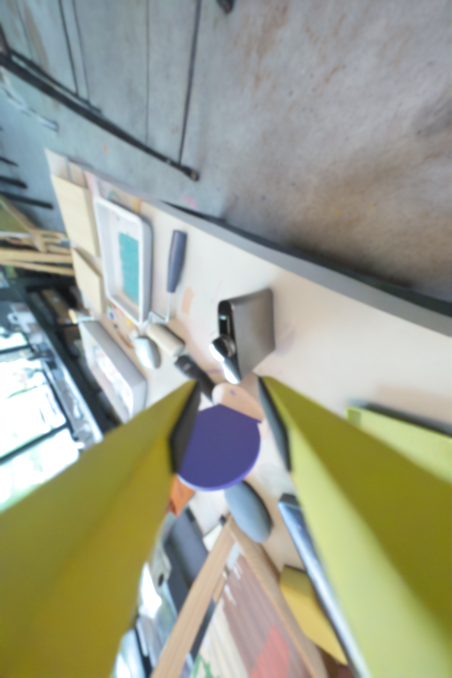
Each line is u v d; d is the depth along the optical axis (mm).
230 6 798
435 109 576
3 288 2679
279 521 350
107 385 843
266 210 903
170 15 978
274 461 311
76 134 1851
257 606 396
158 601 600
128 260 431
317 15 677
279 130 794
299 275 199
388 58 607
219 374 340
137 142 842
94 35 1327
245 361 182
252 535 364
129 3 1104
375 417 188
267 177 863
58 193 540
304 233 826
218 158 992
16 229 1035
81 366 2716
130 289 472
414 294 537
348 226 729
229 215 1039
